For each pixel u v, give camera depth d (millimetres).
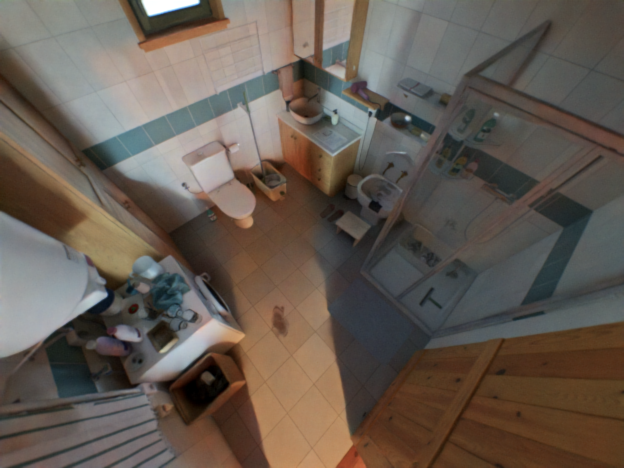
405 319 2187
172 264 1550
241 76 2069
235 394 1873
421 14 1446
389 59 1761
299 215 2807
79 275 785
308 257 2518
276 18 1949
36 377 856
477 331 1490
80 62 1345
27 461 591
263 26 1920
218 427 1754
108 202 1297
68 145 1407
